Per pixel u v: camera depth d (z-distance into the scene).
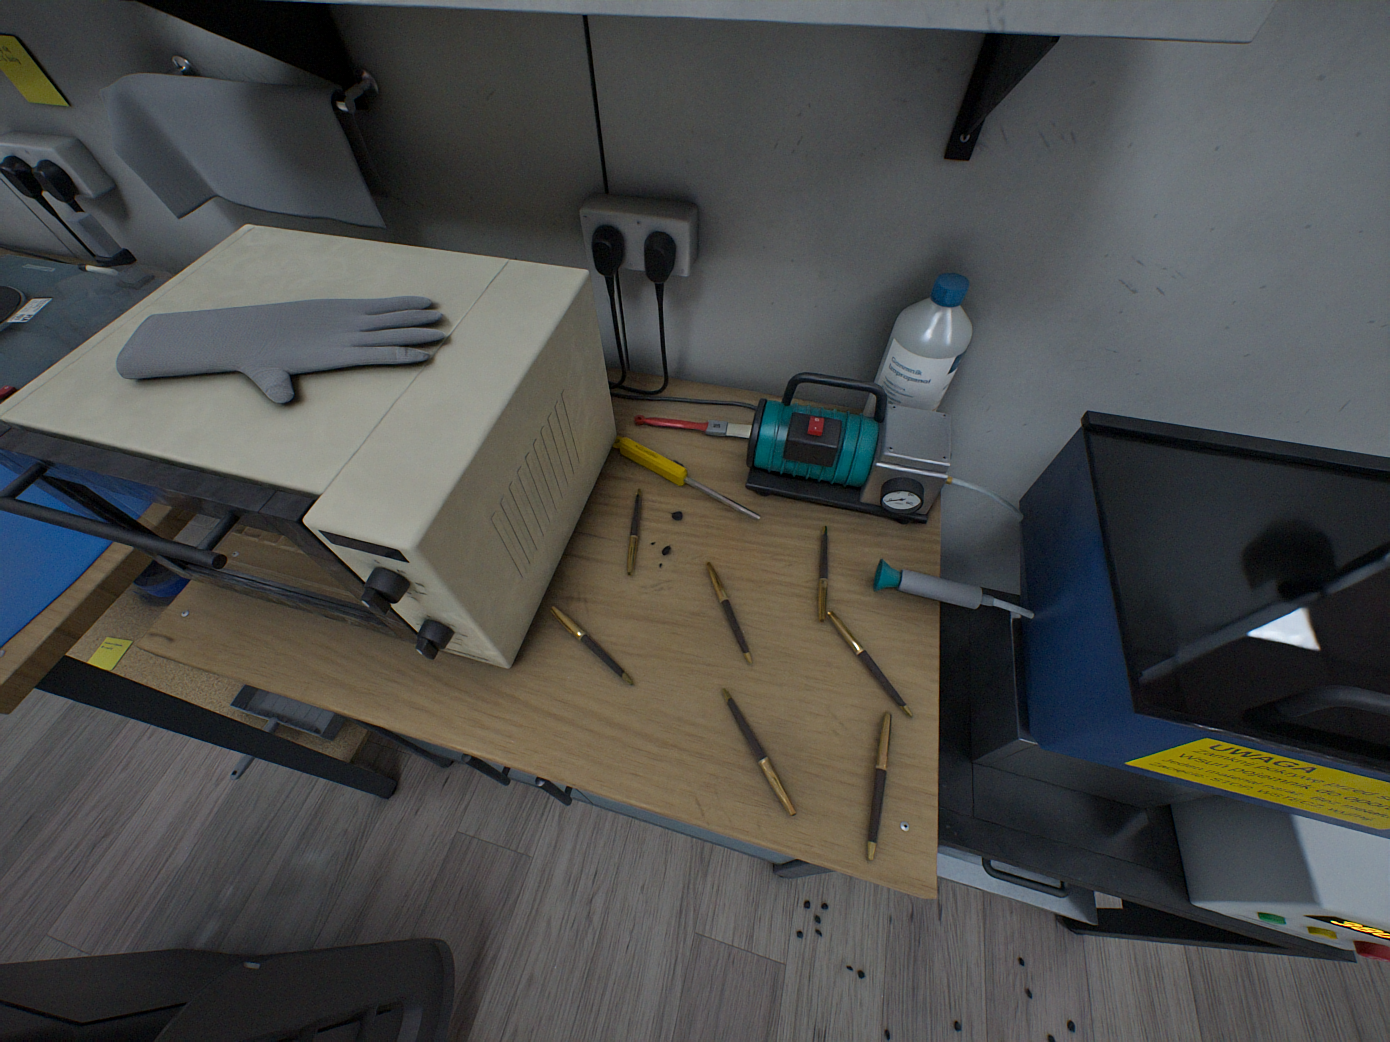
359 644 0.632
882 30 0.482
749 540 0.695
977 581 1.092
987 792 0.783
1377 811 0.448
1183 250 0.552
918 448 0.624
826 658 0.605
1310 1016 1.048
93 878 1.239
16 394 0.489
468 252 0.791
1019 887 1.080
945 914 1.154
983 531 0.969
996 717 0.761
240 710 1.248
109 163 0.840
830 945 1.131
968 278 0.631
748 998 1.088
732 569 0.672
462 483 0.427
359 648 0.629
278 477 0.424
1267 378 0.629
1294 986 1.073
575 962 1.128
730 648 0.615
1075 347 0.661
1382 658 0.544
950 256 0.617
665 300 0.765
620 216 0.641
